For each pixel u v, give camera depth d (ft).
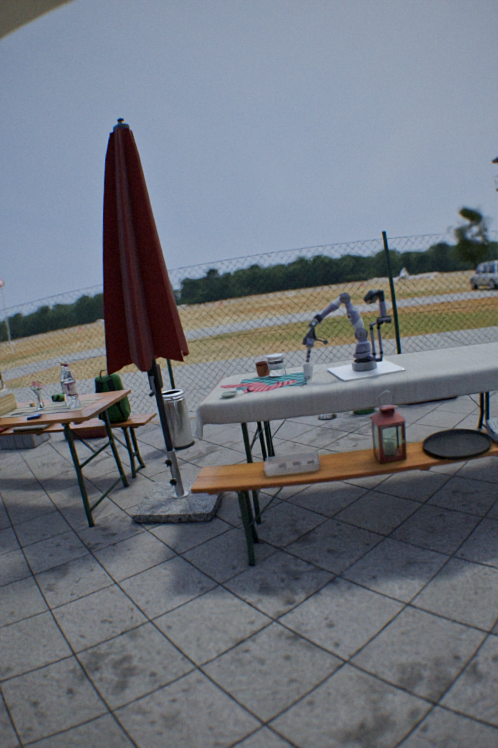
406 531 6.902
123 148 7.797
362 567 6.169
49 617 5.482
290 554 6.930
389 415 6.288
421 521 7.100
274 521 8.099
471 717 2.916
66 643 4.900
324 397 7.336
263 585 6.135
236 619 5.398
